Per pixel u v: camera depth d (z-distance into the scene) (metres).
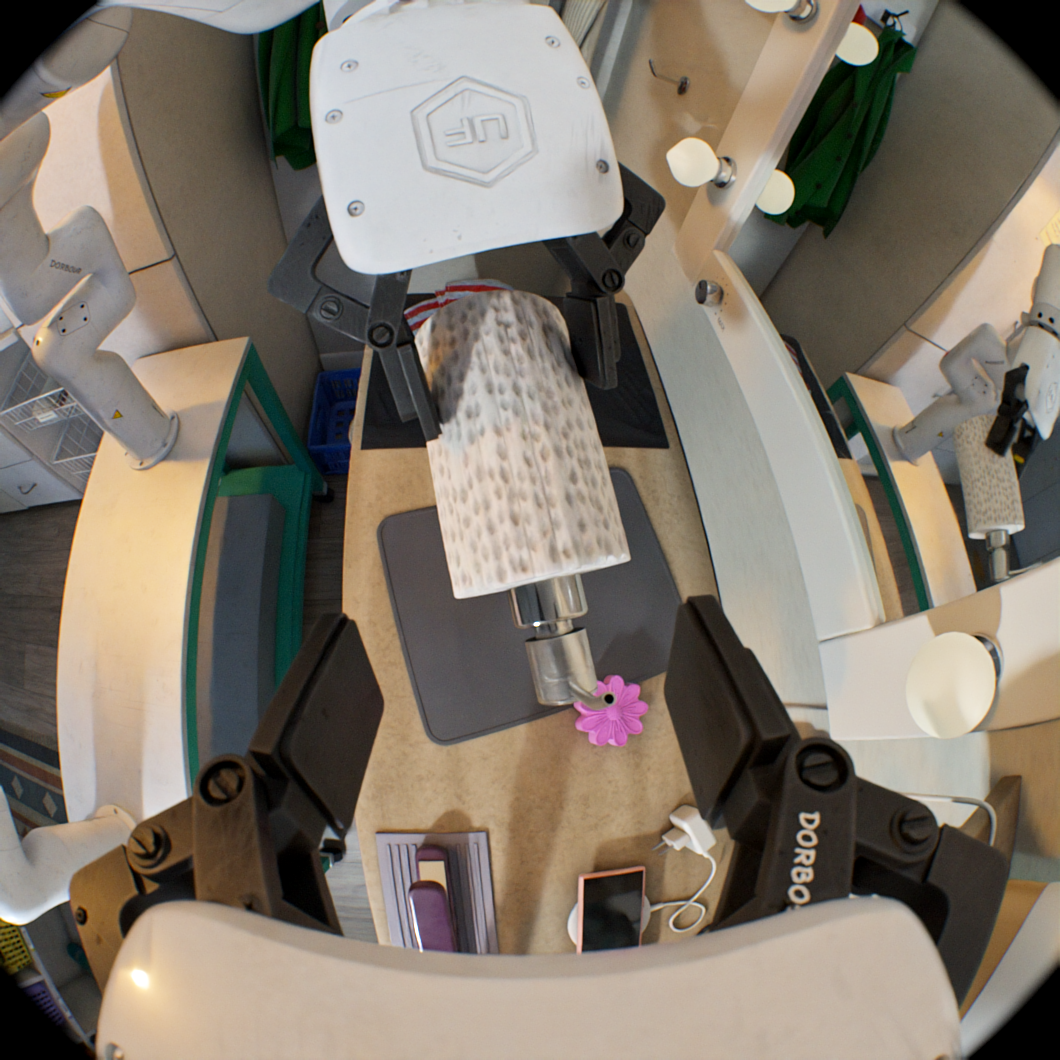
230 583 0.827
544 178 0.108
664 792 0.417
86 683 0.383
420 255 0.113
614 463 0.560
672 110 0.435
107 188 0.263
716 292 0.396
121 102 0.154
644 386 0.620
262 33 0.277
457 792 0.390
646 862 0.382
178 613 0.459
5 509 0.874
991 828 0.095
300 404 1.209
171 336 0.590
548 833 0.385
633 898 0.348
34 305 0.196
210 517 0.553
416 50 0.070
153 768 0.373
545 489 0.159
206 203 0.484
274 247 0.841
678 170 0.330
